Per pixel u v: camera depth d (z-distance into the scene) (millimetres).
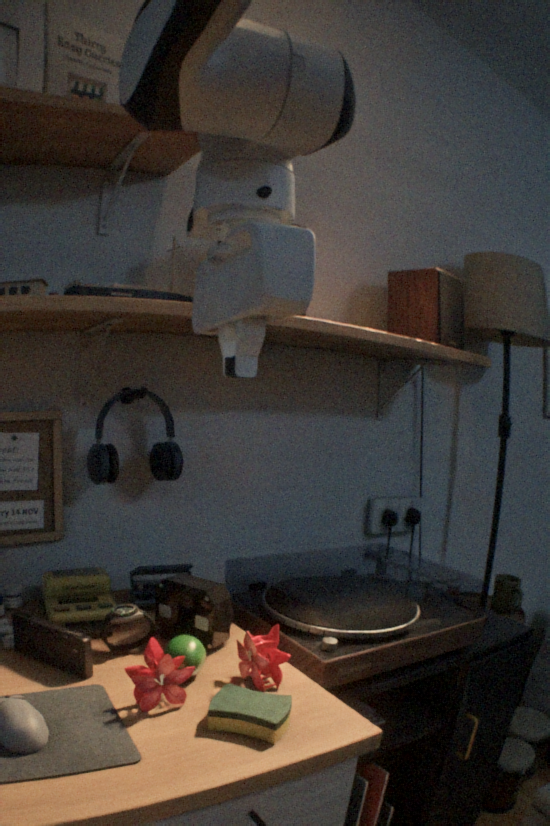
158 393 1038
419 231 1216
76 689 695
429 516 1462
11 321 754
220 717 620
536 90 1269
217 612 806
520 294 1104
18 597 948
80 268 902
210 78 271
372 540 1383
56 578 932
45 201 829
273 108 299
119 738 596
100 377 979
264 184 385
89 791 507
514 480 1623
